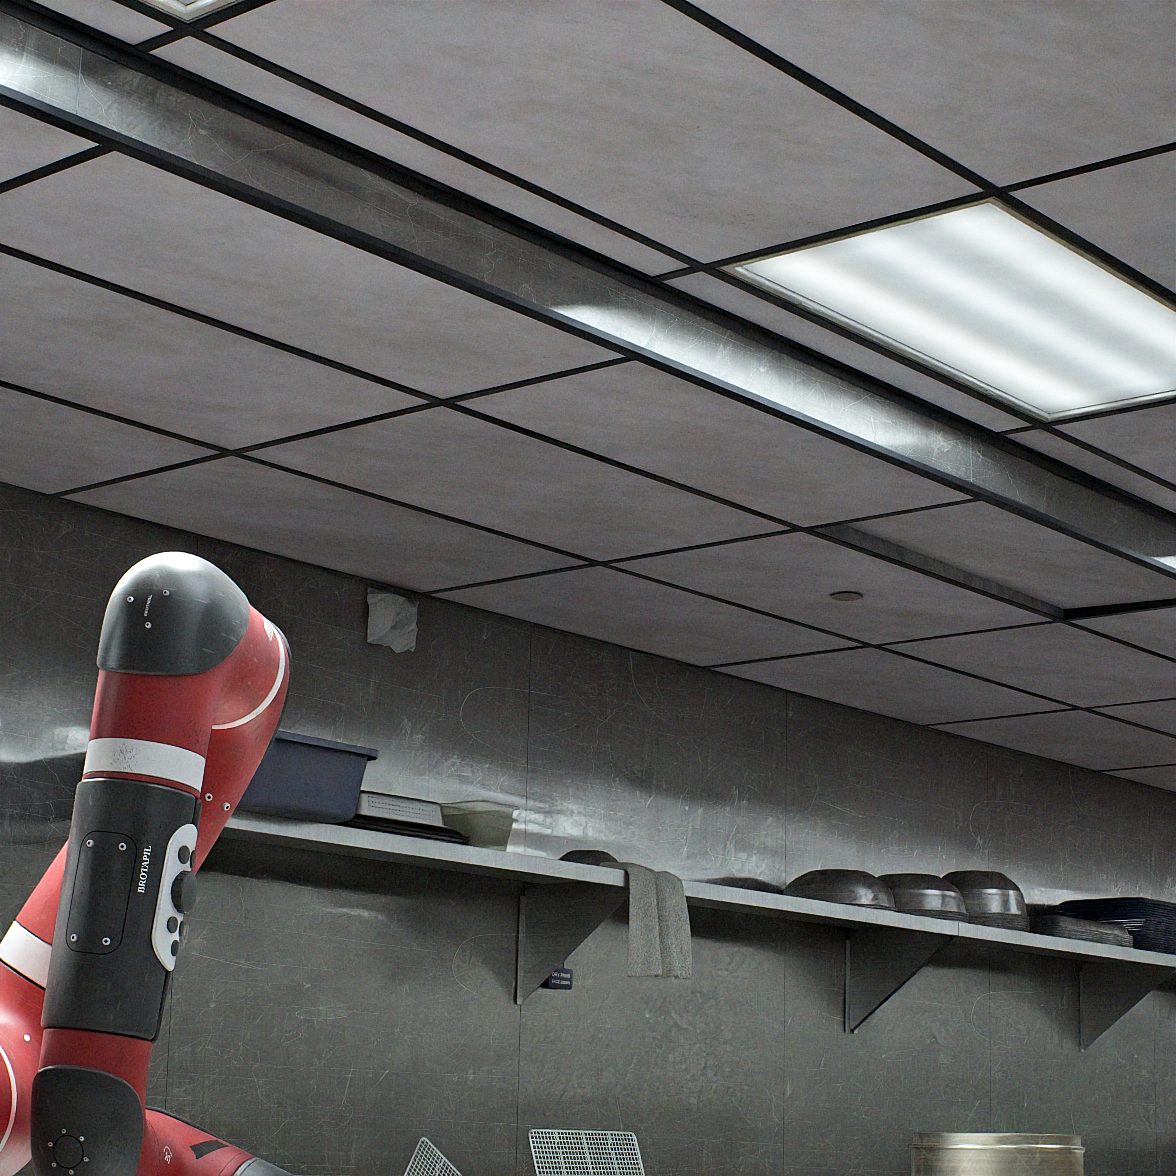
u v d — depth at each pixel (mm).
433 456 5168
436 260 4055
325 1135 5975
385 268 4059
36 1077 1750
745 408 4788
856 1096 7746
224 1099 5742
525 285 4225
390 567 6178
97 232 3925
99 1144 1728
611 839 6964
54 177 3700
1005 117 3748
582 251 4348
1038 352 4877
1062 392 5129
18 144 3579
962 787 8468
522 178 4033
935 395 5139
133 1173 1747
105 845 1769
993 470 5397
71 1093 1730
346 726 6206
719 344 4649
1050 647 6969
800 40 3505
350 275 4097
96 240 3961
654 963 6333
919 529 5815
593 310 4363
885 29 3463
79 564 5608
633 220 4204
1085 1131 8839
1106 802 9261
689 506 5526
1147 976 8779
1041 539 5813
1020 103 3696
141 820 1775
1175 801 9709
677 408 4798
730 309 4641
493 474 5297
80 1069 1732
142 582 1833
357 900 6160
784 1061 7472
